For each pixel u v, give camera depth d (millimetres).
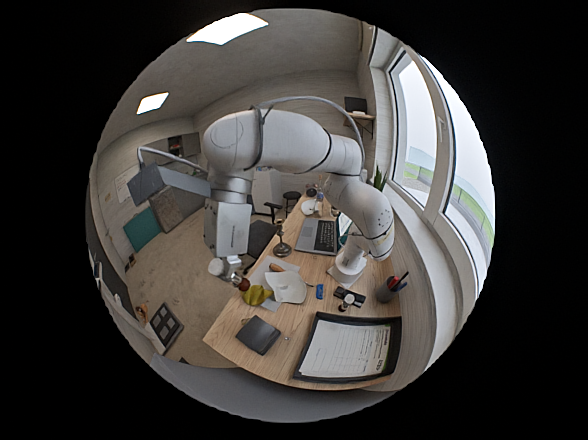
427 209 413
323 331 311
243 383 125
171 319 601
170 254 1488
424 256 261
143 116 643
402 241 465
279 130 124
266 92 1614
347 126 1476
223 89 1496
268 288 479
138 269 992
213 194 164
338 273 472
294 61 941
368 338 246
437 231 302
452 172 192
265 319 364
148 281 912
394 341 182
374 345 212
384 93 596
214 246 161
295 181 2353
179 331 548
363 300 350
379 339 225
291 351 258
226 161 124
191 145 2382
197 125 2359
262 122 109
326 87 1316
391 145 849
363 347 221
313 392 133
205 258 1511
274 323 351
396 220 563
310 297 440
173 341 409
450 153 164
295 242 730
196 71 577
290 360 227
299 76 1309
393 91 503
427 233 350
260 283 500
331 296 433
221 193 163
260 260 619
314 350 252
